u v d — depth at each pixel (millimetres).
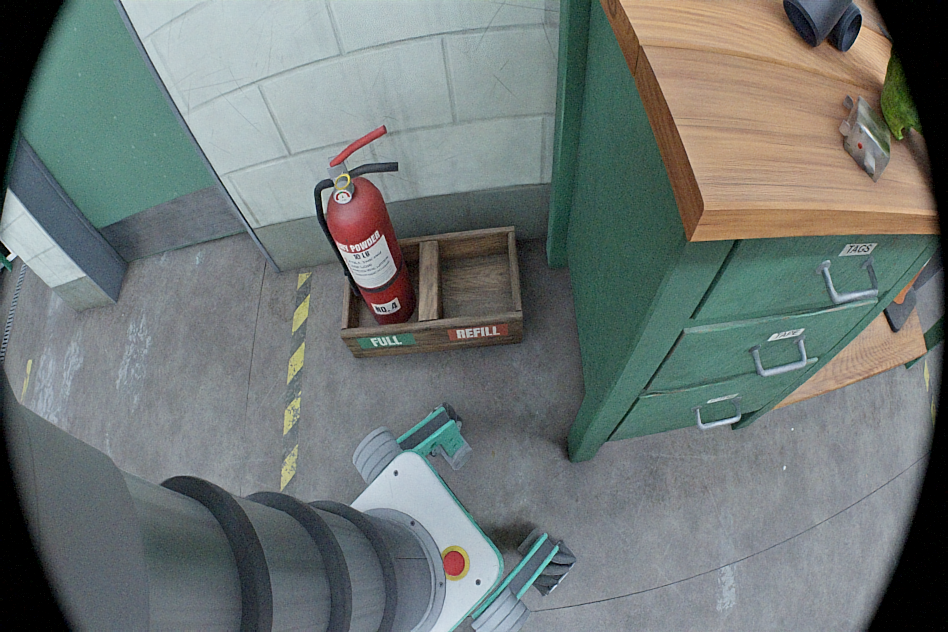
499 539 979
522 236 1271
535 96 878
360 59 778
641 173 503
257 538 218
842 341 553
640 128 484
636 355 500
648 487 981
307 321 1256
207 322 1299
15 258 1773
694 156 253
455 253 1207
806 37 305
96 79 770
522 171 1061
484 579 595
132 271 1451
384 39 748
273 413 1155
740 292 389
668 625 838
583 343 990
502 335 1117
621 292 647
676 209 325
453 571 595
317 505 434
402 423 1113
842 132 243
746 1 333
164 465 1115
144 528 136
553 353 1144
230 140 889
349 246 874
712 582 858
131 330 1334
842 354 882
